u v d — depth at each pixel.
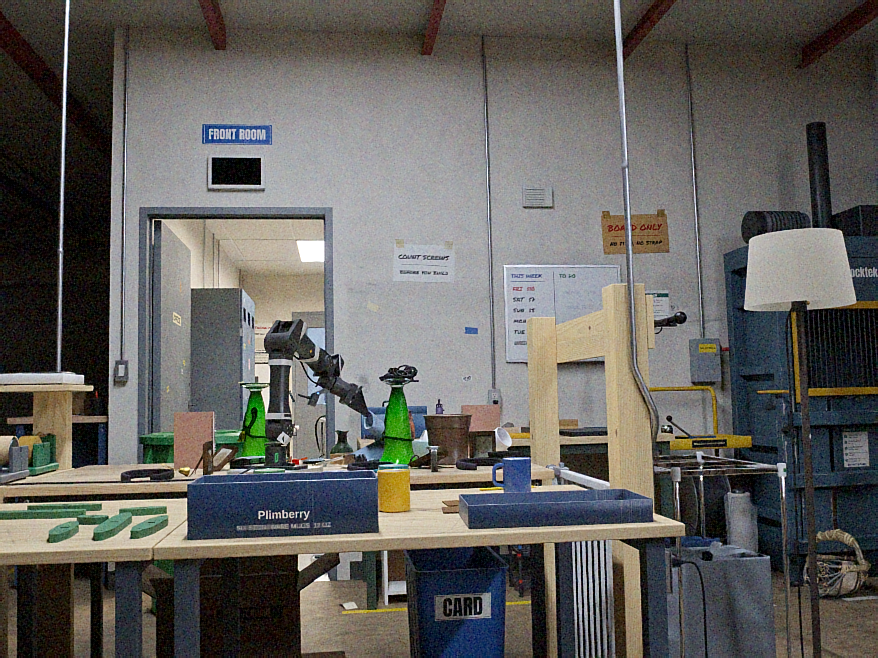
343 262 4.780
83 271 9.762
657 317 4.987
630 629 2.072
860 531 4.330
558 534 1.554
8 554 1.429
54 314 9.966
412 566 2.519
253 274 10.271
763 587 2.581
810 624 3.500
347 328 4.751
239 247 8.474
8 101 5.848
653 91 5.115
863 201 5.234
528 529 1.570
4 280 9.638
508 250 4.910
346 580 4.612
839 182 5.224
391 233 4.830
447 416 2.600
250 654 2.426
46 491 2.178
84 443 4.941
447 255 4.859
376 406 4.733
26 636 2.168
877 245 4.483
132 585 1.479
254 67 4.813
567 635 2.224
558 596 2.243
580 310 4.922
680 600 2.500
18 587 2.782
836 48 5.259
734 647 2.551
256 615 2.439
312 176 4.801
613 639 2.277
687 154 5.108
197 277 6.882
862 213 4.589
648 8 4.674
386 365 4.760
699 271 5.020
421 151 4.896
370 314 4.774
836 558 4.095
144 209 4.654
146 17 4.635
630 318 2.126
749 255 2.373
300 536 1.547
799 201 5.176
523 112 4.996
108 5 4.477
